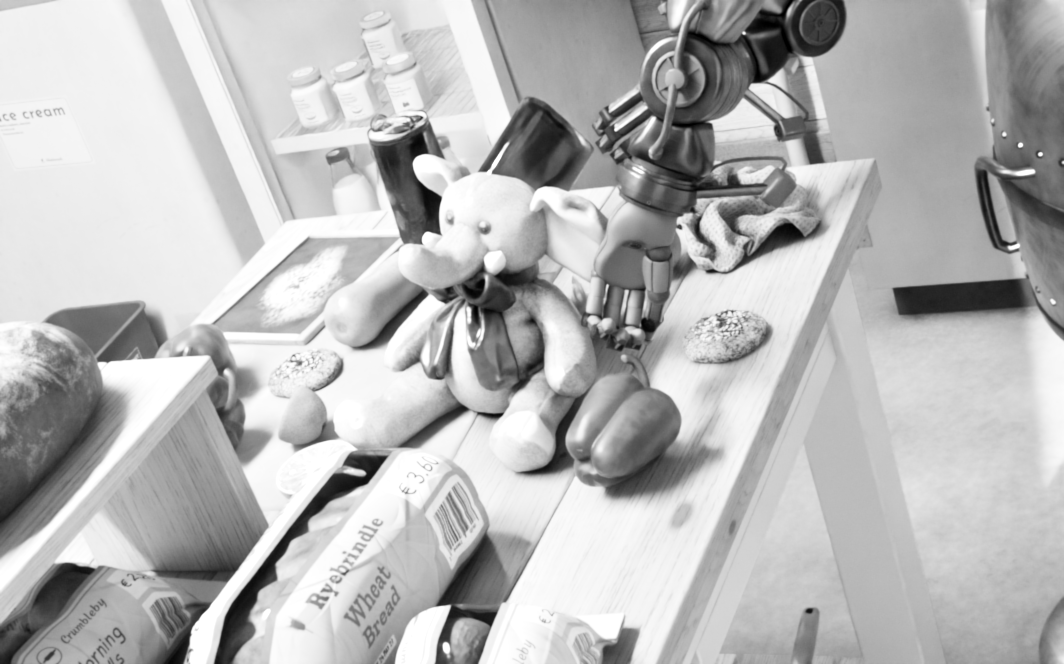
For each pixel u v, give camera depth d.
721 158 3.618
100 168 3.425
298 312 1.774
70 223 3.540
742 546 1.445
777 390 1.396
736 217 1.624
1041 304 1.529
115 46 3.238
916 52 2.636
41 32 3.283
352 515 1.229
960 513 2.496
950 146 2.703
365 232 1.888
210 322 1.808
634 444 1.298
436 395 1.488
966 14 2.574
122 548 1.435
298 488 1.298
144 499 1.389
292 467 1.459
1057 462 2.529
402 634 1.209
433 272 1.390
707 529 1.260
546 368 1.416
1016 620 2.274
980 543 2.427
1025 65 1.363
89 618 1.260
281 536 1.230
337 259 1.859
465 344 1.446
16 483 1.177
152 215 3.446
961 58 2.615
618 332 1.356
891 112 2.706
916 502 2.548
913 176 2.755
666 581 1.222
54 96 3.361
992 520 2.461
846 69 2.693
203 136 3.379
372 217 1.939
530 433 1.365
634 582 1.232
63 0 3.221
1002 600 2.315
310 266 1.864
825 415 1.750
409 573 1.221
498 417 1.484
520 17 3.032
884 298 3.067
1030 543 2.395
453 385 1.462
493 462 1.425
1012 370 2.761
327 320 1.657
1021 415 2.653
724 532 1.275
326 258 1.868
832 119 2.749
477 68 2.942
